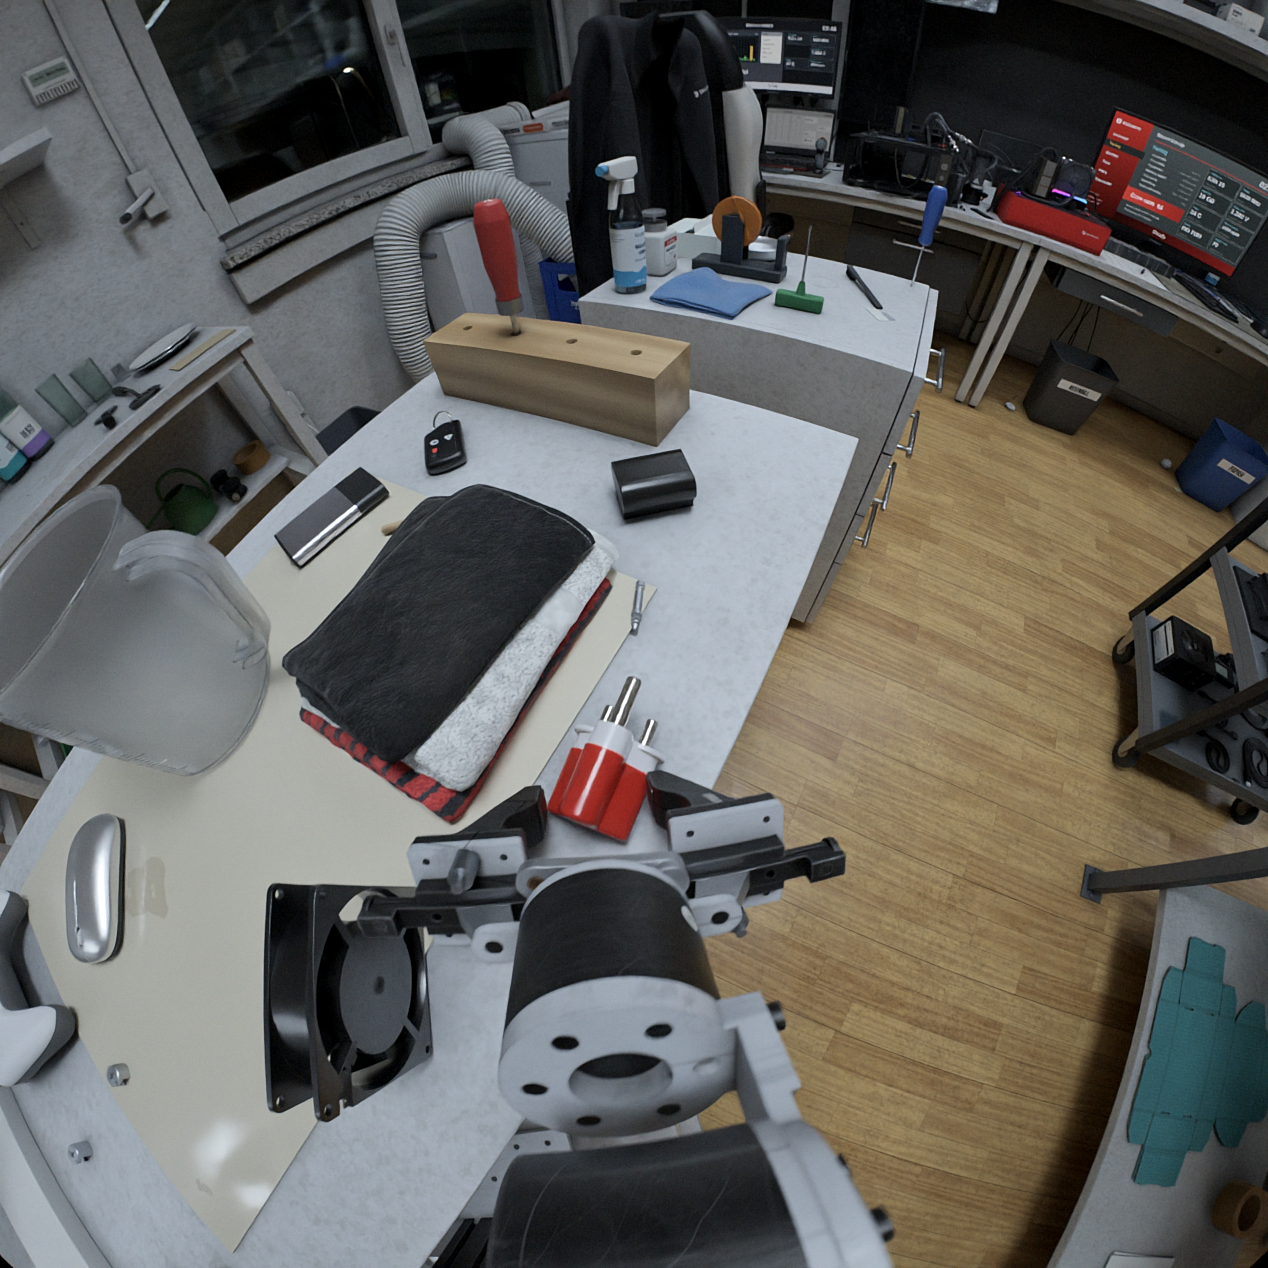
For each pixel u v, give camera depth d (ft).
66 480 1.879
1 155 0.902
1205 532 4.075
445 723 0.777
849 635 3.760
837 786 3.129
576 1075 0.279
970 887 2.629
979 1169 1.598
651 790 0.696
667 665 0.948
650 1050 0.259
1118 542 4.077
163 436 3.214
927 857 2.786
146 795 0.829
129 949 0.634
